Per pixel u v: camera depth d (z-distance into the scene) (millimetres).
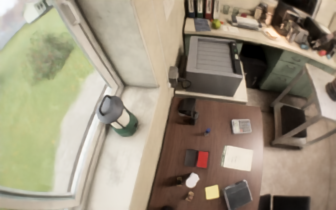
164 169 780
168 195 693
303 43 889
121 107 406
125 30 373
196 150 807
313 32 786
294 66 1092
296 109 1226
